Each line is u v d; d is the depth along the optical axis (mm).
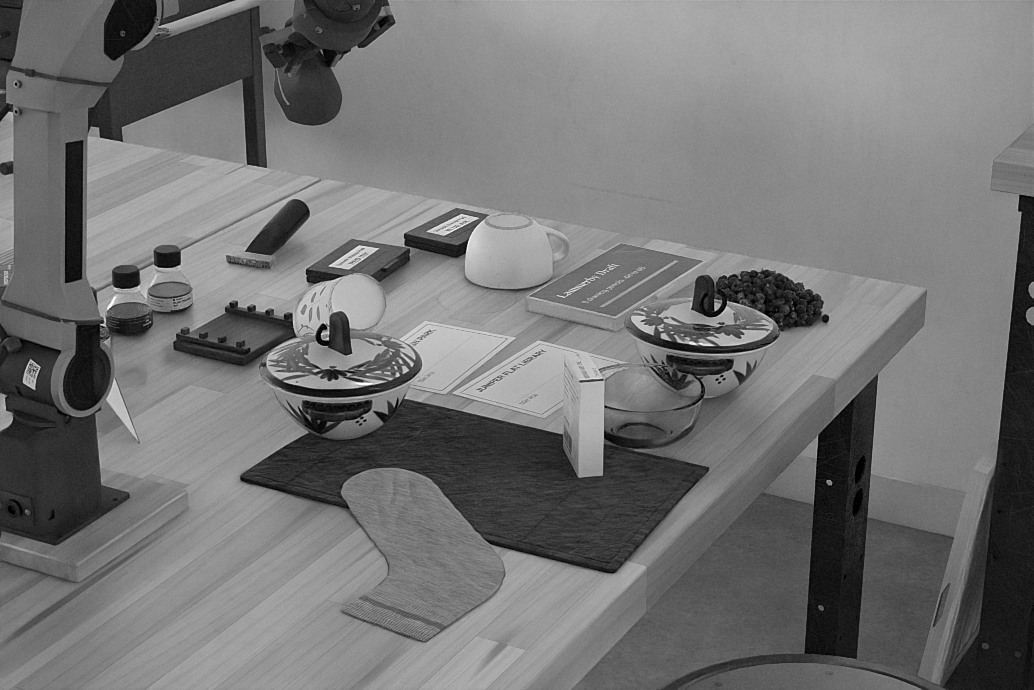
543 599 1576
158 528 1681
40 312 1592
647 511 1702
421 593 1580
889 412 3703
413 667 1486
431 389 1935
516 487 1741
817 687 1892
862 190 3580
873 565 3620
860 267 3632
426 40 3906
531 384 1946
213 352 1996
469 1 3831
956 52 3413
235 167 2553
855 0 3467
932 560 3637
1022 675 3107
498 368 1980
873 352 2051
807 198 3636
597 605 1568
